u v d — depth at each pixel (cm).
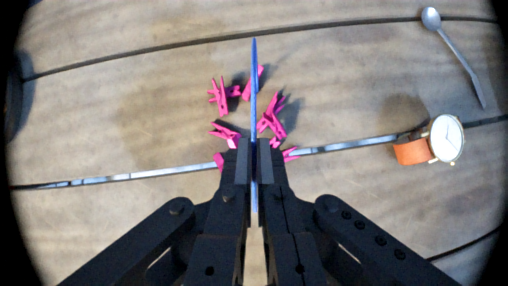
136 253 6.3
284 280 5.3
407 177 23.4
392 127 24.1
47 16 25.0
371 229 7.1
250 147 11.3
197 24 24.9
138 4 25.1
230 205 8.0
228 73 24.4
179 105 24.1
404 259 6.1
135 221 22.8
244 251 8.7
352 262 8.2
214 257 5.8
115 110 24.0
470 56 25.0
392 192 23.3
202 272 5.4
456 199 23.2
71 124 23.8
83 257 22.3
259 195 9.3
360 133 24.0
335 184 23.3
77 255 22.3
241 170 9.8
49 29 24.9
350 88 24.4
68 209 22.8
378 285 6.2
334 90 24.4
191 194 23.1
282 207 7.9
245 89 23.3
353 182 23.4
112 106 24.0
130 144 23.6
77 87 24.2
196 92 24.2
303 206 8.6
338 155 23.6
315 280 5.3
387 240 6.7
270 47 24.8
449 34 25.2
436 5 25.5
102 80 24.3
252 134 11.7
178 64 24.5
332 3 25.3
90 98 24.1
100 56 24.7
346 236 6.9
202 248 6.0
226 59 24.6
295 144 23.8
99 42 24.7
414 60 24.8
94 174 23.3
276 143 23.0
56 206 22.8
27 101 24.0
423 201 23.2
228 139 22.1
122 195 23.0
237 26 24.9
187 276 5.3
